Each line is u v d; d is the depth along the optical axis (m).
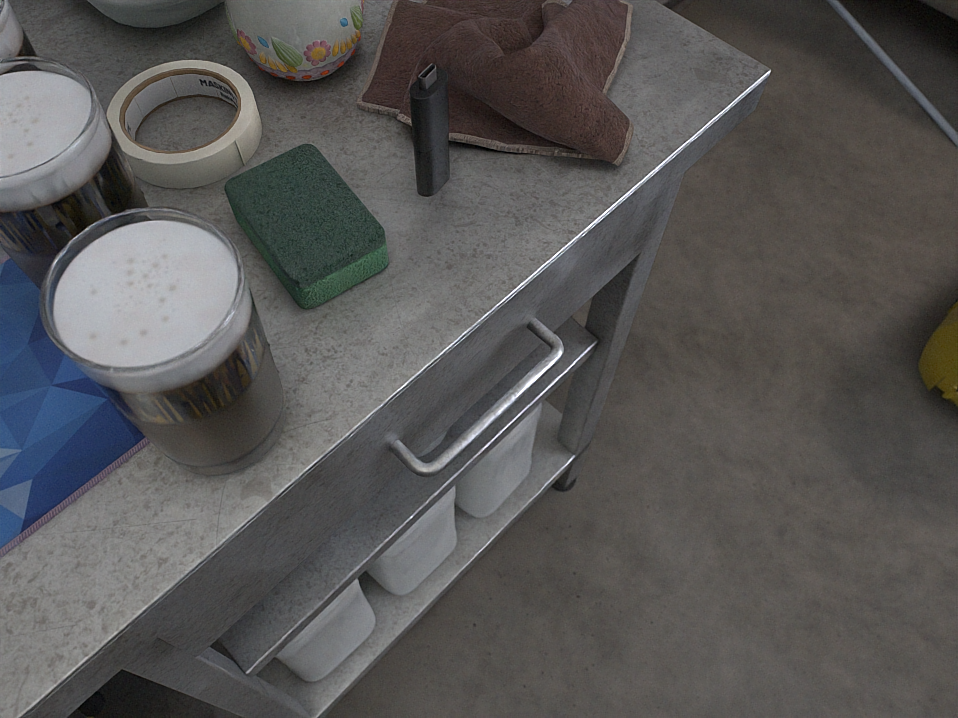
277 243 0.469
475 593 1.271
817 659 1.232
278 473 0.433
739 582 1.288
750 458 1.395
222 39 0.602
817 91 1.848
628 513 1.341
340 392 0.458
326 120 0.563
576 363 0.912
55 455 0.434
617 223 0.559
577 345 0.919
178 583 0.406
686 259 1.604
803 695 1.206
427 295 0.492
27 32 0.601
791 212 1.669
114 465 0.432
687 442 1.407
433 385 0.494
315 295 0.475
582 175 0.543
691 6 1.988
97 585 0.402
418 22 0.582
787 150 1.755
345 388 0.459
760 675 1.219
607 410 1.435
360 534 0.805
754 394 1.457
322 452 0.440
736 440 1.411
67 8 0.616
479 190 0.534
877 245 1.631
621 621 1.254
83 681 0.396
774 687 1.211
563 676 1.213
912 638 1.251
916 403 1.454
